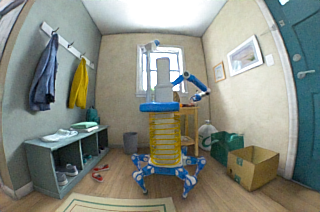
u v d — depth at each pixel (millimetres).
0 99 319
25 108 502
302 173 347
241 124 1098
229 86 1316
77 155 803
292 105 513
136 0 1155
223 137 1271
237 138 924
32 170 439
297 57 436
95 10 1211
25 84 501
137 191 672
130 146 1396
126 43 1835
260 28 718
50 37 683
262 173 517
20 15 379
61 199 442
